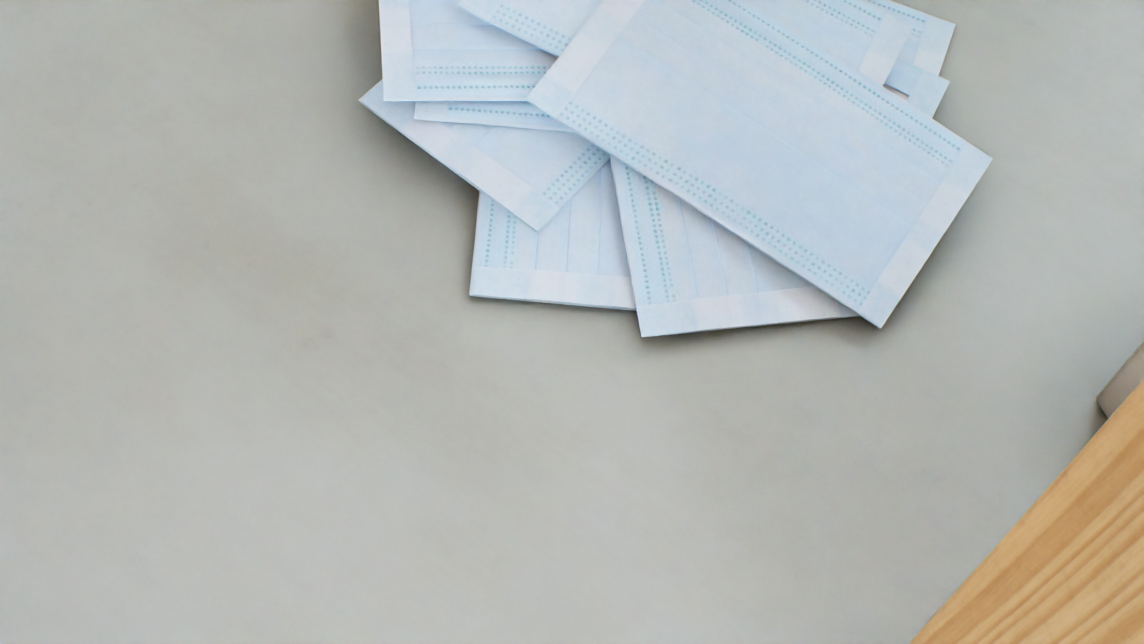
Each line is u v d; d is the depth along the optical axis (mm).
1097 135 777
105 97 742
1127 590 379
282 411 676
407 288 708
